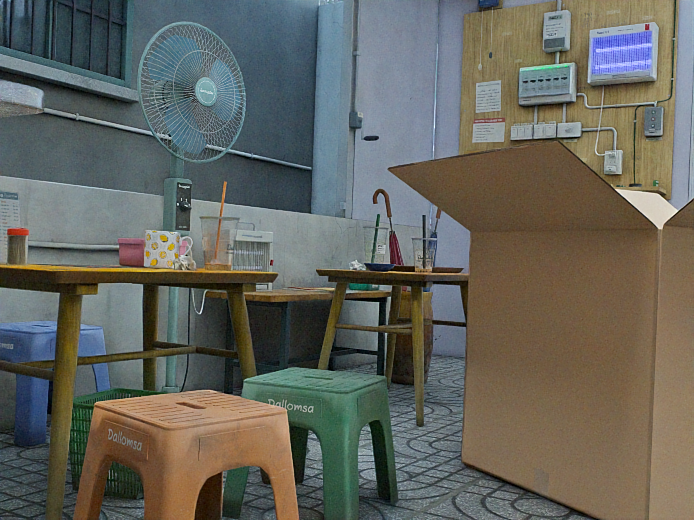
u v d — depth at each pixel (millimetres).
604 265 1650
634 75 3877
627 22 3994
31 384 1940
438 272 2954
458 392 3245
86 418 1700
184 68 2395
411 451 2203
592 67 4024
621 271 1609
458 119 4506
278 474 1291
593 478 1659
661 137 3898
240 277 1737
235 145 4451
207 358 2994
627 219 1556
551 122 4198
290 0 4841
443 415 2742
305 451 1836
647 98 3937
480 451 2000
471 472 2005
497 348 1954
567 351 1740
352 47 3798
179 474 1155
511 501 1771
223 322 3065
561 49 4094
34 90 976
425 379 3425
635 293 1575
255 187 4618
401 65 4221
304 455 1838
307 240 3531
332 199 5024
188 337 2720
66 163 3482
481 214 1906
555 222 1738
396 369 3404
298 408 1554
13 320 2279
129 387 2666
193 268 1700
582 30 4116
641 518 1545
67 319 1427
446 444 2305
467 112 4460
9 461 1943
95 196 2514
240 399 1388
